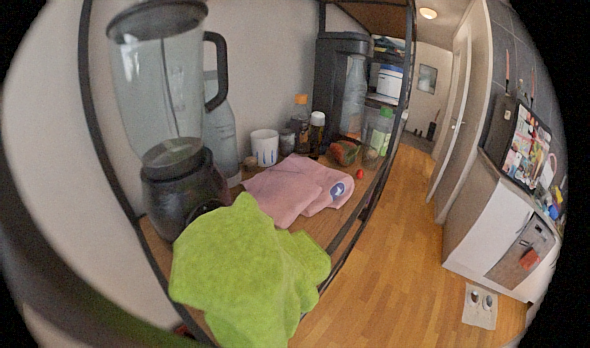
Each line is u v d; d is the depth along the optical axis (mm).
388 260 1134
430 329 600
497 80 468
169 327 567
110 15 130
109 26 82
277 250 175
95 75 179
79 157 210
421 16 1368
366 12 583
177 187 216
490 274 561
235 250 172
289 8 441
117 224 322
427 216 1474
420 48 2712
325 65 524
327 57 504
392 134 592
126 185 322
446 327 552
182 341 80
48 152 139
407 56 418
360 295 940
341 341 705
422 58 2821
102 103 217
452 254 848
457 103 1204
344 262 1062
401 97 507
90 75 169
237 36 380
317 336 748
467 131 1054
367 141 1582
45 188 144
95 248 274
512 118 341
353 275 1070
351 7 568
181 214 225
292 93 648
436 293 807
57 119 141
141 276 410
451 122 1445
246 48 419
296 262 211
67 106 152
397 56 748
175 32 125
